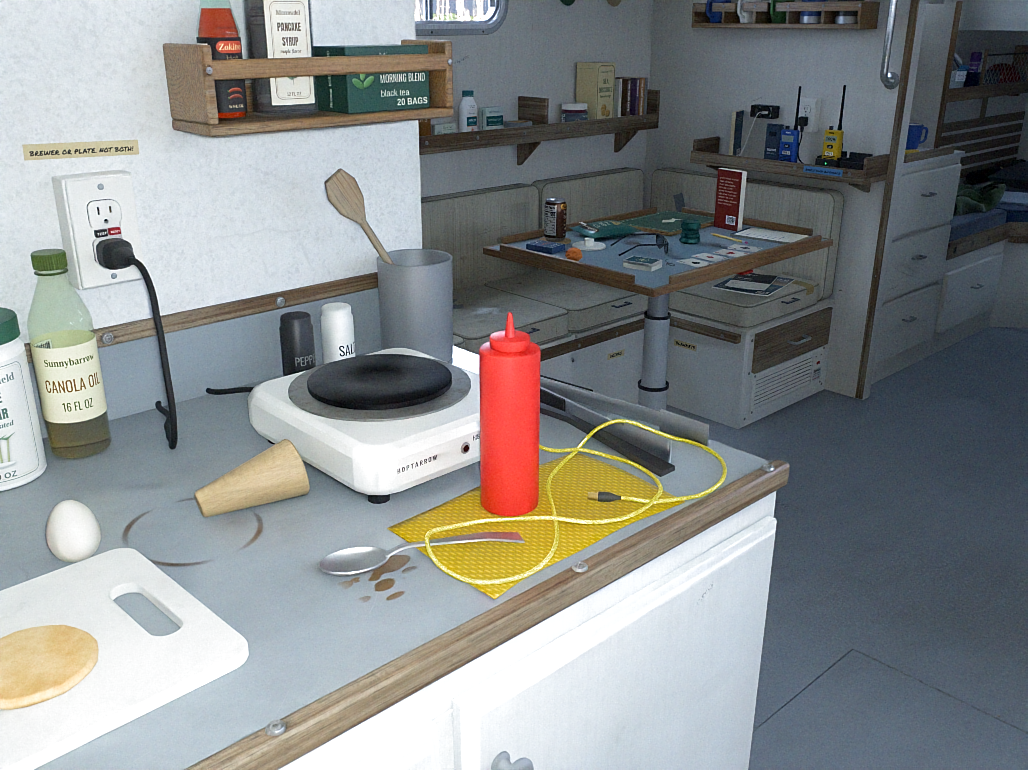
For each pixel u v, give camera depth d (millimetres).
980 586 2446
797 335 3456
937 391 3726
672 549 906
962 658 2170
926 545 2636
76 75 999
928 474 3047
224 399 1178
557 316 3132
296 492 919
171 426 1009
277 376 1253
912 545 2636
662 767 965
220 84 1038
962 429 3381
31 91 974
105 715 629
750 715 1075
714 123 3818
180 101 1048
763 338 3301
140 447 1046
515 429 866
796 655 2180
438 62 1191
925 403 3609
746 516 988
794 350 3470
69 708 636
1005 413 3519
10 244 998
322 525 886
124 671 672
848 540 2660
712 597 942
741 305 3249
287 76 1059
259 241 1193
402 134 1297
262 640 722
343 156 1243
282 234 1213
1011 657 2174
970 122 4859
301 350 1198
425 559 830
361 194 1185
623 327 3340
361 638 725
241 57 1049
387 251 1332
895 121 3280
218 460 1015
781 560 2562
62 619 730
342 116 1119
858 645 2215
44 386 987
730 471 993
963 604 2371
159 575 787
